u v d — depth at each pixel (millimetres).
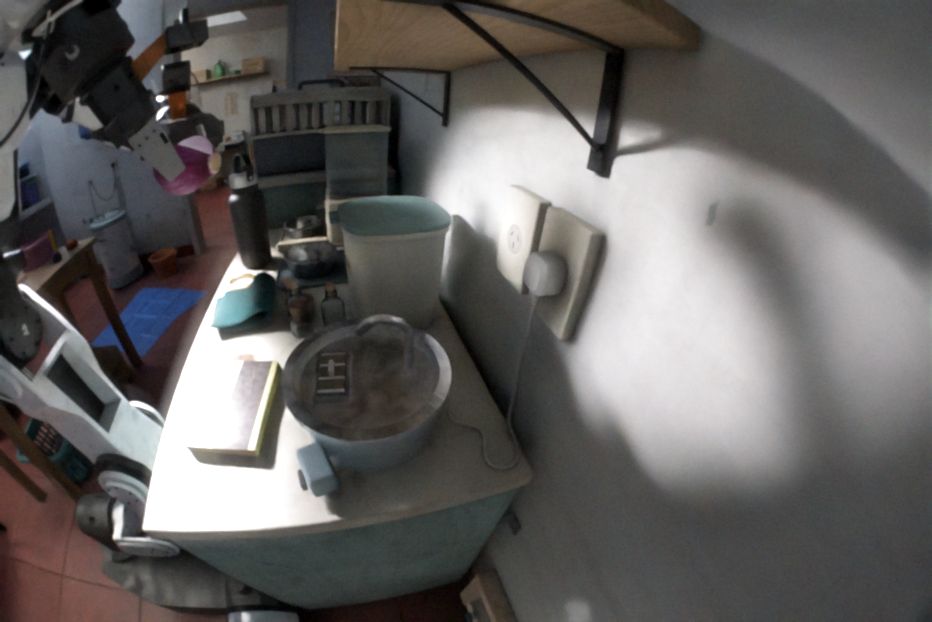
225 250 2551
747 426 145
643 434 236
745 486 141
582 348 309
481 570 696
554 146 300
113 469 357
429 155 705
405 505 334
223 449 339
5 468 430
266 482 331
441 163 635
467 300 596
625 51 181
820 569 71
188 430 364
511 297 438
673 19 108
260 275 609
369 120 927
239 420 375
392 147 1123
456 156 554
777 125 99
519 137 356
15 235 207
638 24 121
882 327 62
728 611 125
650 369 228
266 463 351
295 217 969
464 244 576
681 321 196
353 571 485
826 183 82
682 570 179
